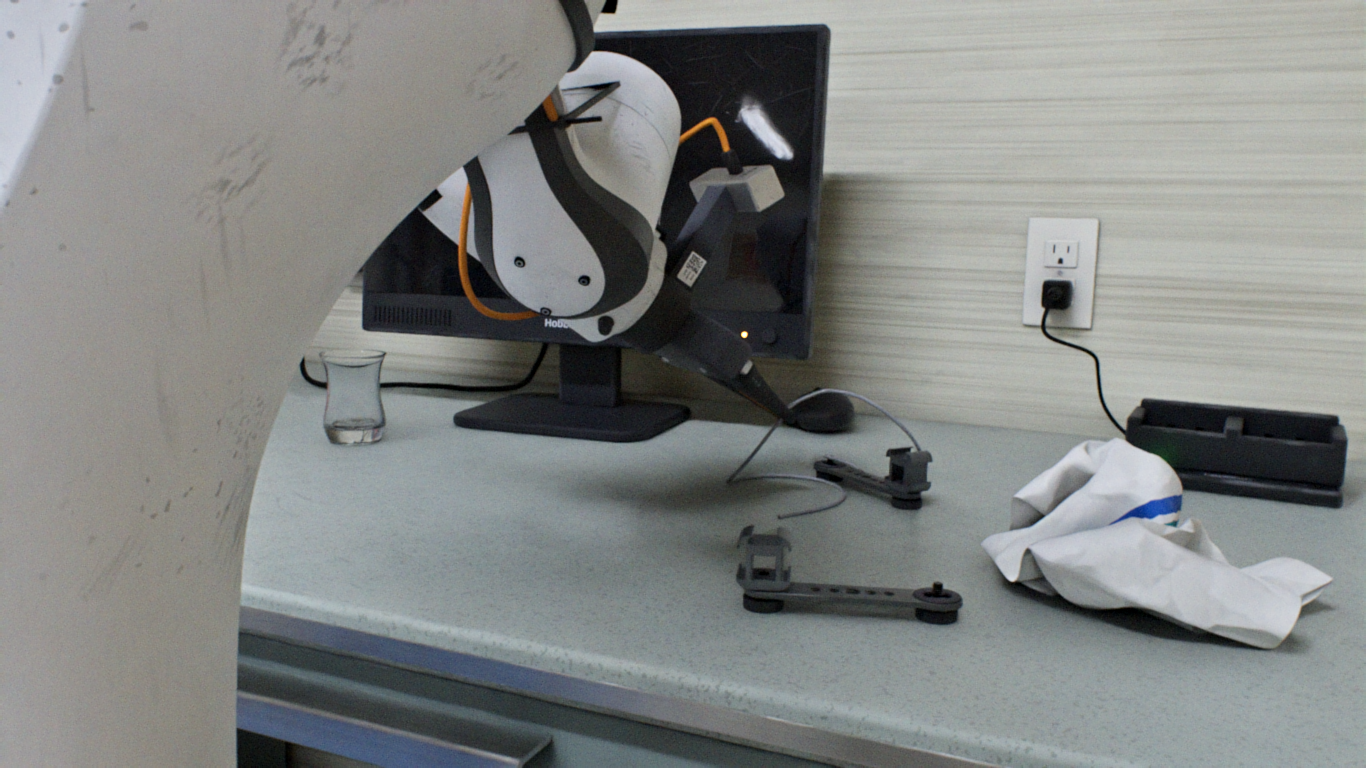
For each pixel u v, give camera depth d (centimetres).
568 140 58.8
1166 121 113.0
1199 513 89.1
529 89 18.9
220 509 18.9
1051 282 116.0
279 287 17.6
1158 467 69.8
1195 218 113.1
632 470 99.8
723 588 69.5
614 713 58.6
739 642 61.0
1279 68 108.4
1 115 14.1
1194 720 52.6
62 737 16.7
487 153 58.8
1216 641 62.4
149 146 15.0
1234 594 60.8
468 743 60.6
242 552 20.9
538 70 18.6
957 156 121.7
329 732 63.9
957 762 51.2
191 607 18.7
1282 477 94.5
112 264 15.2
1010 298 121.5
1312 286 109.7
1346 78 106.3
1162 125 113.2
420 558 74.2
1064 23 115.6
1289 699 55.1
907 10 121.8
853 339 129.2
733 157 81.0
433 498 89.2
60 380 15.3
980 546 79.2
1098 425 119.6
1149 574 61.9
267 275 17.2
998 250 121.3
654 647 60.1
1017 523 74.7
